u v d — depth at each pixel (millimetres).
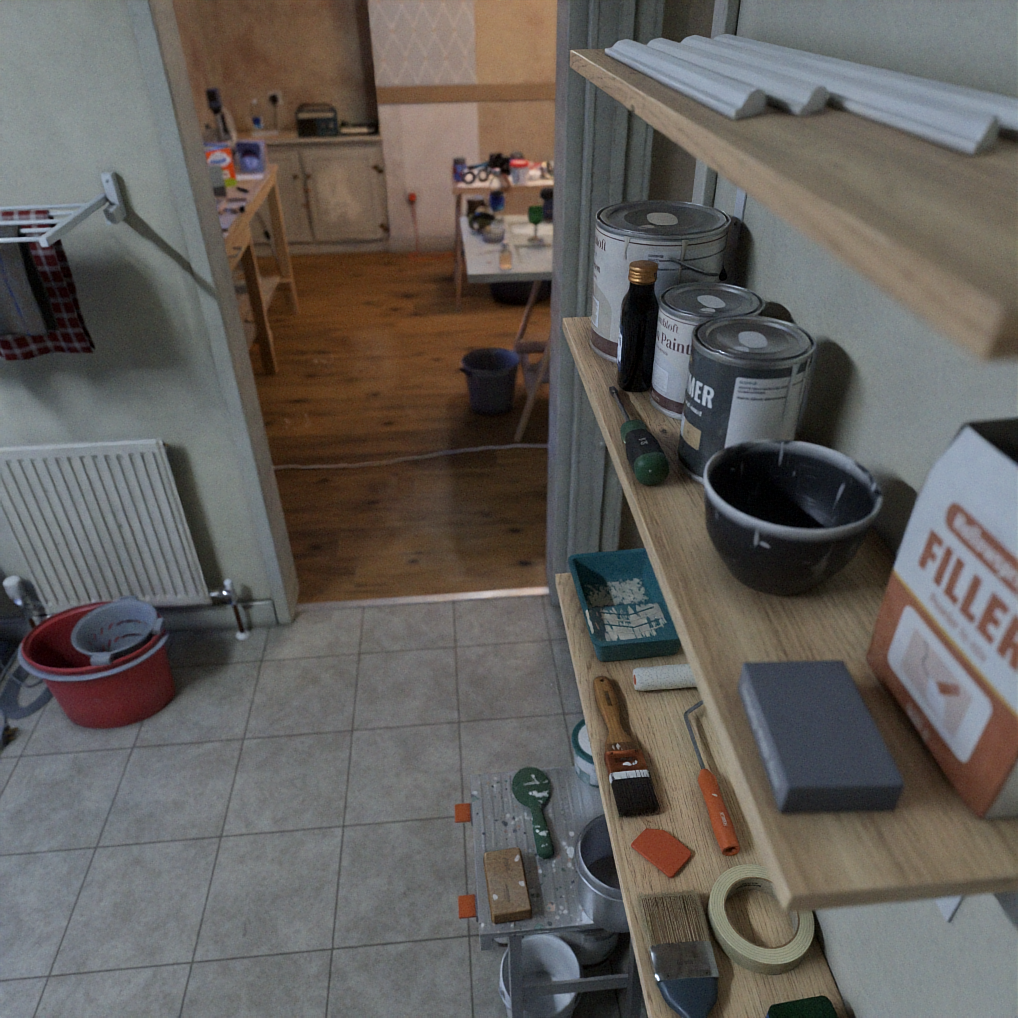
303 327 4740
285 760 2167
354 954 1741
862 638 579
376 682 2397
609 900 1247
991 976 569
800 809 458
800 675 515
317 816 2023
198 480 2291
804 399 812
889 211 323
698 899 878
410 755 2175
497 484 3294
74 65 1683
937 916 632
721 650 571
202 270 1933
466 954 1738
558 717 2277
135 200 1846
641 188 1868
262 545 2421
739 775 488
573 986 1453
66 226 1610
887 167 390
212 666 2461
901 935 688
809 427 805
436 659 2473
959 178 369
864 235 306
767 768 480
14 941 1774
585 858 1361
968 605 444
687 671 1137
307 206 5719
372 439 3618
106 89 1713
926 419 606
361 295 5182
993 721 433
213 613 2557
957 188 353
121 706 2221
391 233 5858
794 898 422
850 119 504
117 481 2195
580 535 2448
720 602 613
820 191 352
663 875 919
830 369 753
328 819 2016
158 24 1665
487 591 2732
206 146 4224
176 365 2085
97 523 2267
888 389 656
